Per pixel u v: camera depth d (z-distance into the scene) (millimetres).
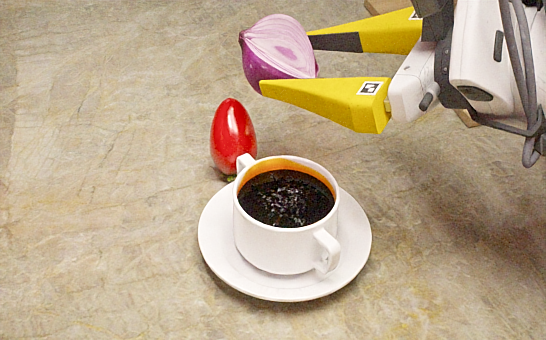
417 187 965
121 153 992
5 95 1066
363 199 948
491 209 942
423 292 851
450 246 899
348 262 855
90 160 981
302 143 1016
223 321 817
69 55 1135
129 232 899
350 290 850
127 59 1132
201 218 884
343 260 862
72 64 1120
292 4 1248
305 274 854
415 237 907
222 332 807
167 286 847
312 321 820
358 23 898
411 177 977
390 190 960
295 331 811
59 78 1096
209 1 1247
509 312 836
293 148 1008
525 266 881
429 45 809
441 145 1021
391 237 906
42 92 1073
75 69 1112
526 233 917
